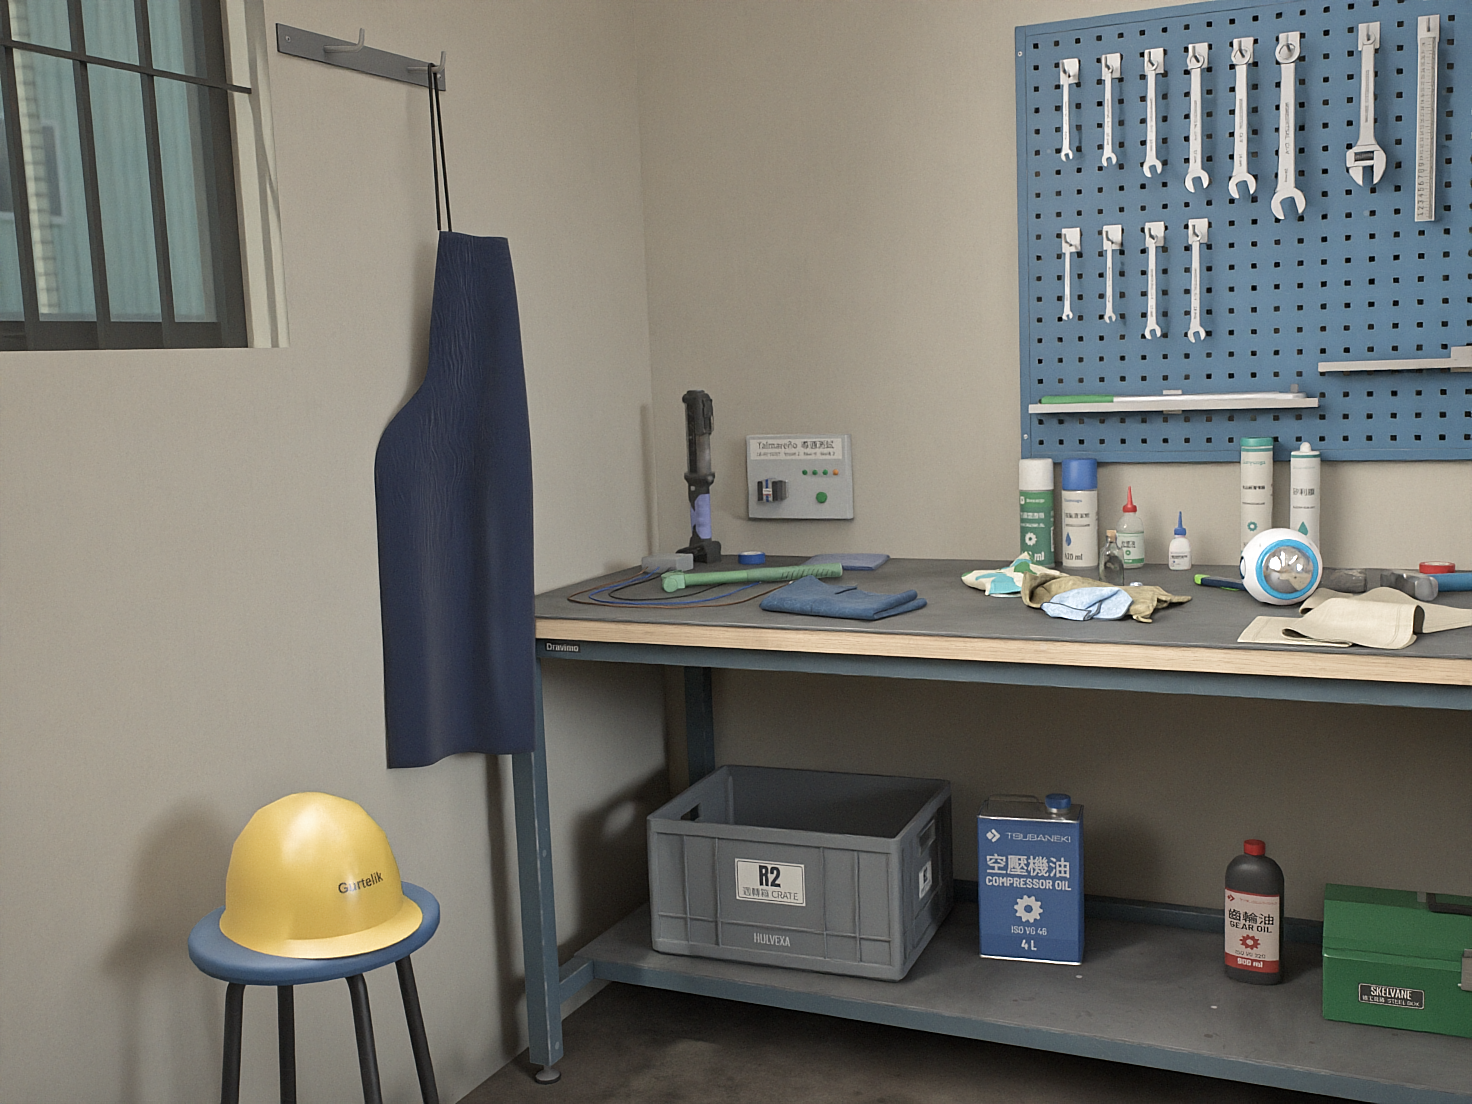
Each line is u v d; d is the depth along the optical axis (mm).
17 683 1780
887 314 2945
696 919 2728
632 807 3149
